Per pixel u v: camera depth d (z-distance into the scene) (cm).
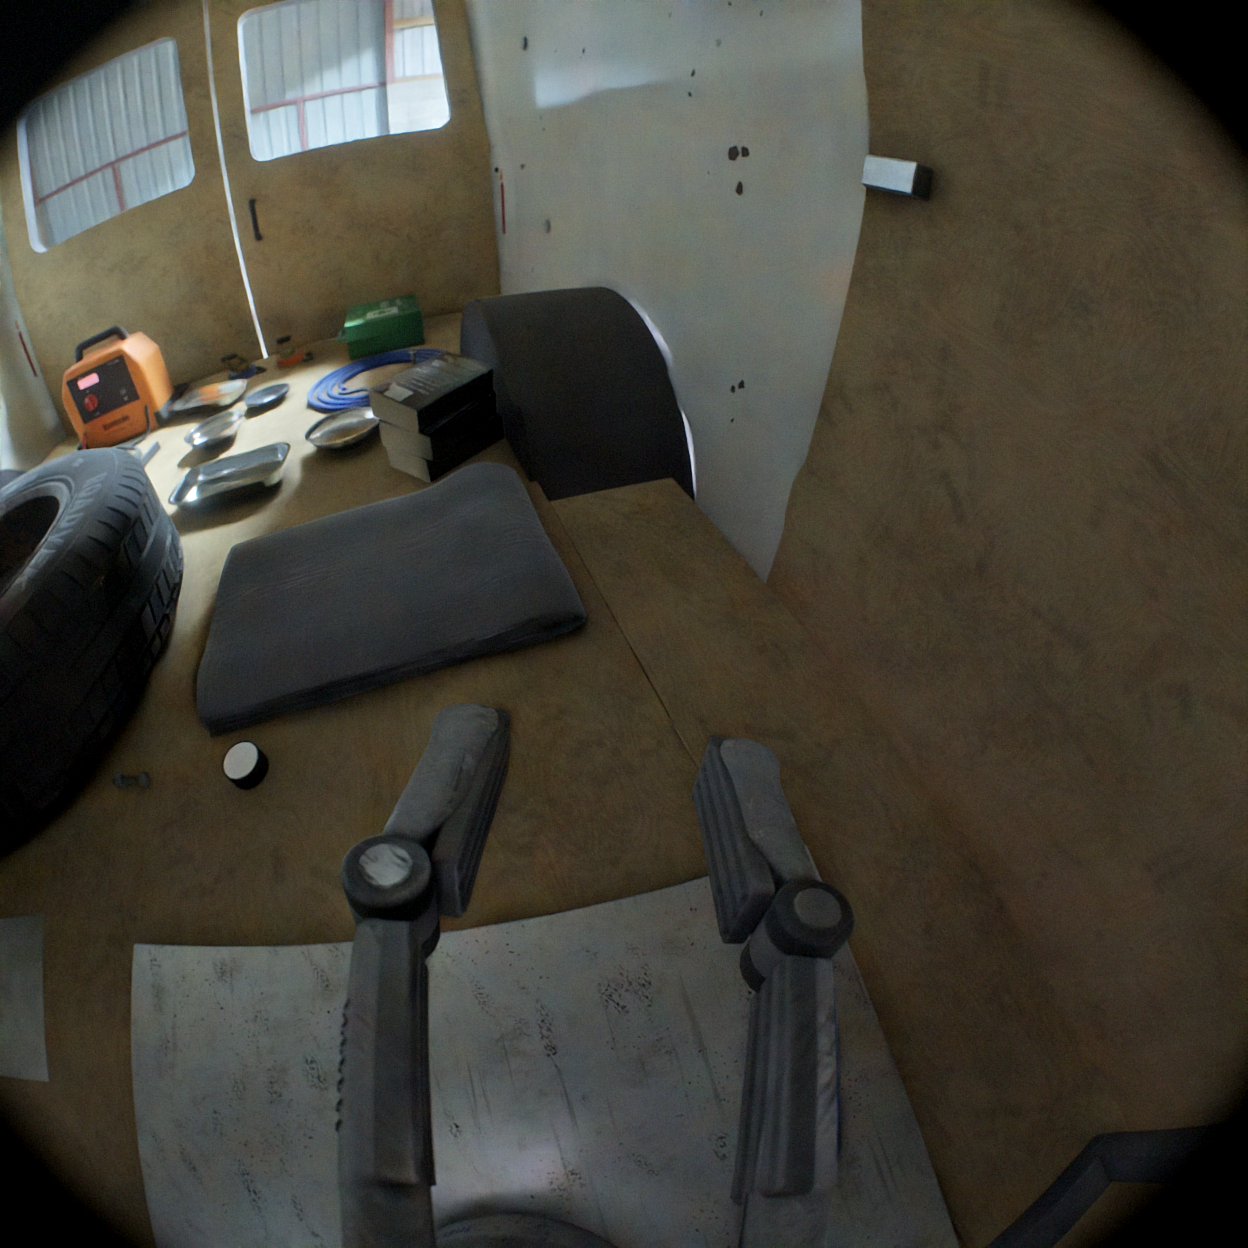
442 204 122.4
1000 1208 16.8
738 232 53.3
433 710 48.8
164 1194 13.8
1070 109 13.9
